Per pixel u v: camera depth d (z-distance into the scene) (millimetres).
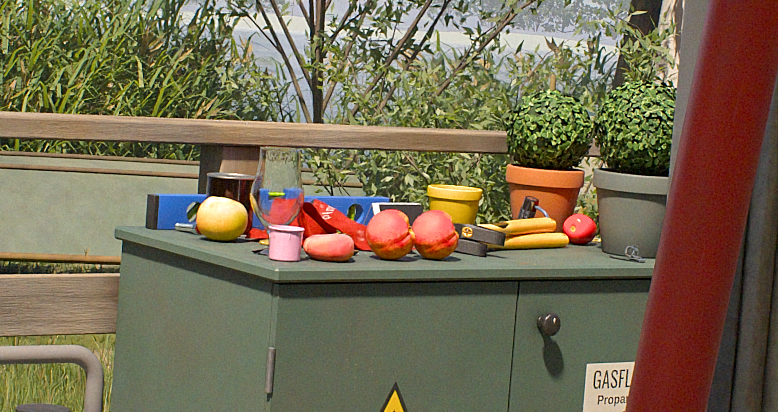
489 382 3160
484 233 3238
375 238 3077
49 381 8631
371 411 3040
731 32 608
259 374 2959
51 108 15172
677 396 629
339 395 3004
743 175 617
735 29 607
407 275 3036
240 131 3362
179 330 3132
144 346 3213
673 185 626
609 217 3406
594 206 6451
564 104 3549
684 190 620
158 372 3179
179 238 3165
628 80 6827
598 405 3291
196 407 3091
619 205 3387
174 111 15009
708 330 627
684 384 629
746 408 852
